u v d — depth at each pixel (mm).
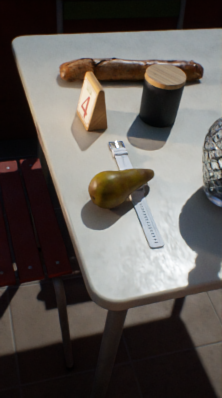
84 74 985
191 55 1151
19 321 1397
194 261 683
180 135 905
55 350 1344
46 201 1146
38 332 1378
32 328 1385
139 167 822
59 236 1070
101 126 883
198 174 826
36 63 1041
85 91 872
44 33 1696
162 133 903
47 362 1315
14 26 1647
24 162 1240
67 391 1263
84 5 1498
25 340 1356
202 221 744
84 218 720
